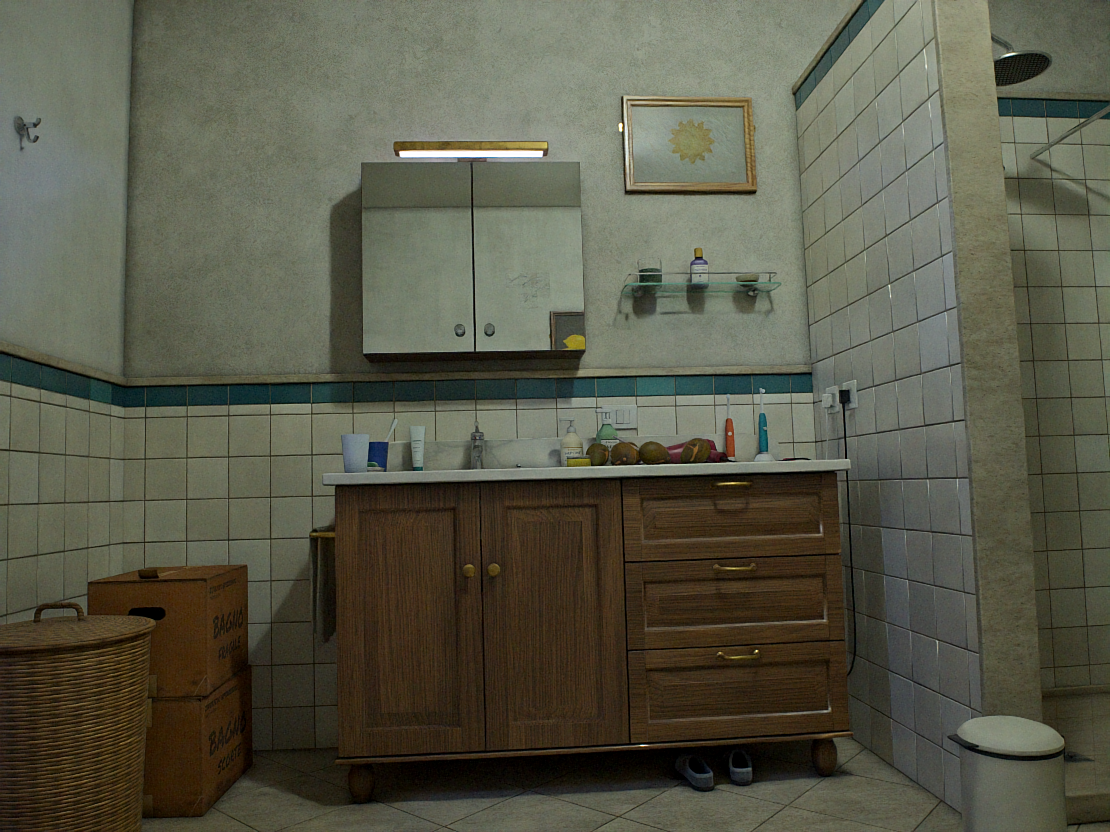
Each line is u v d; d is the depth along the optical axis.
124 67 2.655
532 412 2.699
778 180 2.837
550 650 2.120
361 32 2.773
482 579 2.122
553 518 2.150
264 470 2.622
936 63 1.937
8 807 1.582
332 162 2.730
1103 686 2.740
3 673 1.590
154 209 2.674
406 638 2.096
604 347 2.744
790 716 2.150
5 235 1.981
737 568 2.125
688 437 2.706
